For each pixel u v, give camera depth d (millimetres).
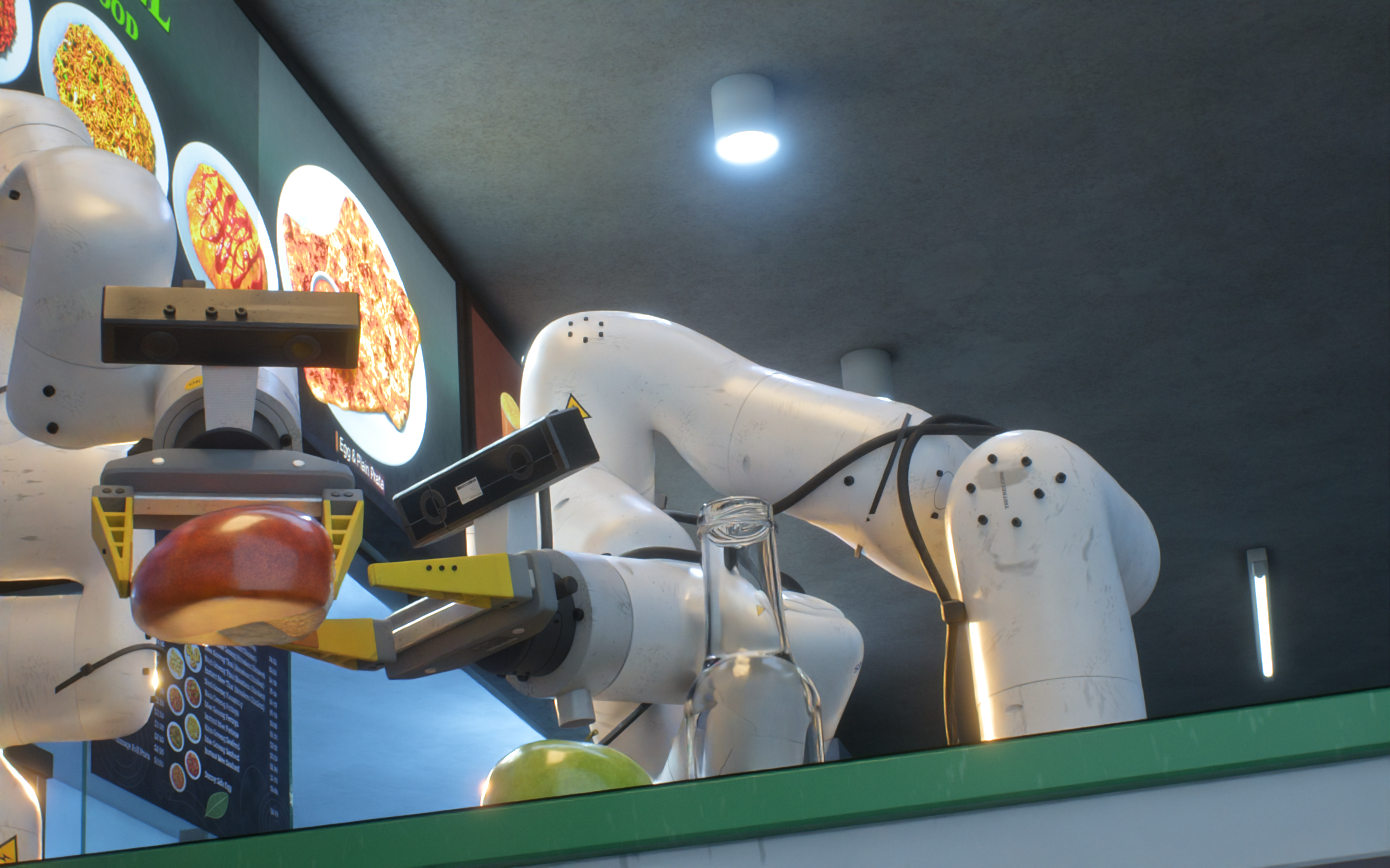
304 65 4360
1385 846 768
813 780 810
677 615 1258
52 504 1567
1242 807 783
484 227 4983
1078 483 1394
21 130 1454
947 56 4486
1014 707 1366
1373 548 7266
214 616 1087
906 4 4312
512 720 6973
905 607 7460
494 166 4752
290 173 4208
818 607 1234
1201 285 5474
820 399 1500
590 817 824
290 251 4149
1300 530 7066
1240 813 783
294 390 1278
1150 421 6204
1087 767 790
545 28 4305
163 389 1258
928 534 1491
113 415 1292
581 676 1222
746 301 5391
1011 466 1401
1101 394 6018
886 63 4495
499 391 5308
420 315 4818
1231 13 4409
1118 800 794
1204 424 6249
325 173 4388
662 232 5058
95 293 1256
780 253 5185
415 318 4783
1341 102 4739
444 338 4953
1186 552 7173
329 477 1198
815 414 1490
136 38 3633
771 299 5390
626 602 1235
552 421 1207
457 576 1136
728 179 4866
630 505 1366
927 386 5897
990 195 5005
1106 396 6032
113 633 1545
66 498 1568
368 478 4363
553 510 1379
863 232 5121
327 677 6481
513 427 5373
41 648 1538
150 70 3668
